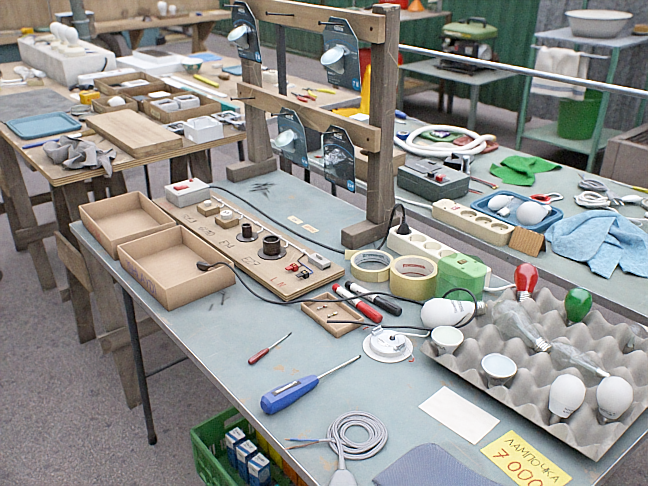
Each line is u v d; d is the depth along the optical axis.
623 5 3.543
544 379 0.916
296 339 1.027
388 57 1.151
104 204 1.436
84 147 1.521
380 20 1.103
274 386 0.924
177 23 4.170
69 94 2.118
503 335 1.010
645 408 0.845
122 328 1.834
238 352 0.998
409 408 0.880
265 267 1.199
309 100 2.277
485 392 0.908
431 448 0.803
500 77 3.905
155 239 1.279
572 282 1.180
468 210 1.401
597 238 1.266
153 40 5.869
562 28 3.665
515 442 0.820
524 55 4.340
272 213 1.470
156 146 1.562
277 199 1.544
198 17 4.251
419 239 1.284
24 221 2.437
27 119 1.823
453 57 1.210
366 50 4.834
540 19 4.146
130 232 1.380
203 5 4.526
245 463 1.599
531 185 1.595
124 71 2.253
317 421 0.859
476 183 1.623
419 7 4.544
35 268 2.496
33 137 1.678
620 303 1.114
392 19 1.121
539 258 1.263
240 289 1.168
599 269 1.201
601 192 1.561
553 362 0.936
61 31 2.237
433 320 1.008
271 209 1.491
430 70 4.109
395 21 1.128
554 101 4.273
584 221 1.320
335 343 1.016
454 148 1.789
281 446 0.820
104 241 1.292
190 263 1.252
